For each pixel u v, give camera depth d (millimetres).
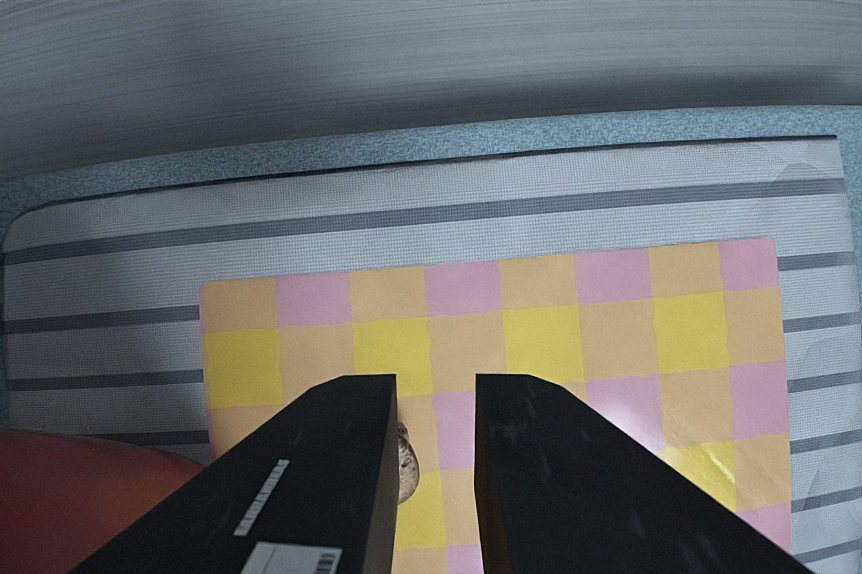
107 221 265
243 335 260
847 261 254
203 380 260
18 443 154
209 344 260
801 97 440
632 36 321
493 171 261
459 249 259
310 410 80
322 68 337
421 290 258
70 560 122
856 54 343
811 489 250
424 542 254
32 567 110
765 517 249
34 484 136
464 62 346
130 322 262
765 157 257
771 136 259
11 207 269
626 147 260
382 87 376
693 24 306
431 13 281
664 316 254
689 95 431
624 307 255
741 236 256
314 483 61
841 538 248
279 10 264
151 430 260
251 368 259
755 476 250
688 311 254
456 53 332
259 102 382
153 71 312
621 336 255
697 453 252
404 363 257
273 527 54
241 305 260
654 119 261
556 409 79
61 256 265
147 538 51
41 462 149
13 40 247
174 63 306
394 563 254
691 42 331
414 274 258
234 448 69
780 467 250
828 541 248
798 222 255
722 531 51
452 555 253
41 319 264
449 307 257
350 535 53
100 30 256
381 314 258
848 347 252
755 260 254
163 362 261
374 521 58
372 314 258
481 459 81
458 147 263
